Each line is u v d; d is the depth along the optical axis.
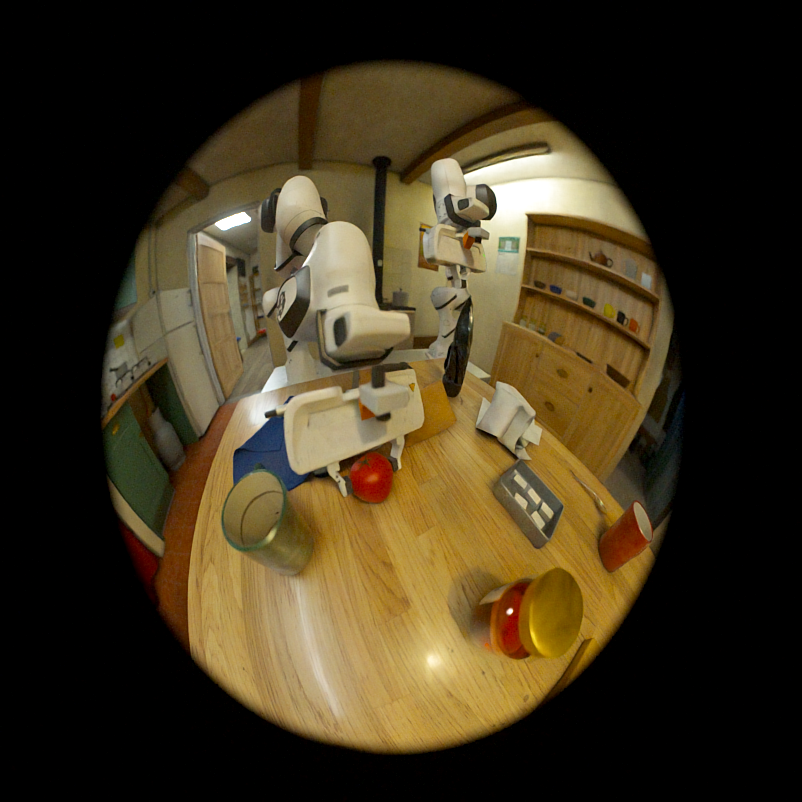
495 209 0.260
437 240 0.261
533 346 1.094
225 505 0.102
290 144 0.477
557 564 0.123
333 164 0.932
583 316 0.788
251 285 3.727
